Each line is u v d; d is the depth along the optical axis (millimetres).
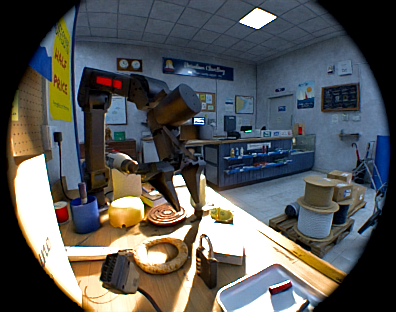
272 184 3303
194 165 345
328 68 3522
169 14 2958
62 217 460
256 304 234
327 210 1337
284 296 241
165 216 501
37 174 180
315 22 2949
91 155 500
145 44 4044
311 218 1409
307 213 1439
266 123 5519
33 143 472
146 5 2639
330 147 3758
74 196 675
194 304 244
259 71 5563
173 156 298
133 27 3312
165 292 266
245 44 4261
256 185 3277
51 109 683
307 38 3692
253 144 3151
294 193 2811
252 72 5620
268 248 370
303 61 4113
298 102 4417
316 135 4056
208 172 3310
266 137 3274
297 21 3034
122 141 3444
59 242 212
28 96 433
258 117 5835
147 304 241
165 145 313
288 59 4510
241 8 2787
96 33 3356
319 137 3989
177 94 286
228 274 304
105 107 498
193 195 341
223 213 477
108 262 177
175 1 2591
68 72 950
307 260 317
